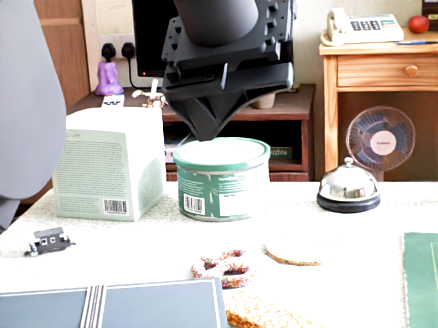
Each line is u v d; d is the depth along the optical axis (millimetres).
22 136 321
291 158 2414
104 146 972
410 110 2659
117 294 617
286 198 1049
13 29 310
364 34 2257
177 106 613
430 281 781
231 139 1065
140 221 995
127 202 987
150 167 1033
